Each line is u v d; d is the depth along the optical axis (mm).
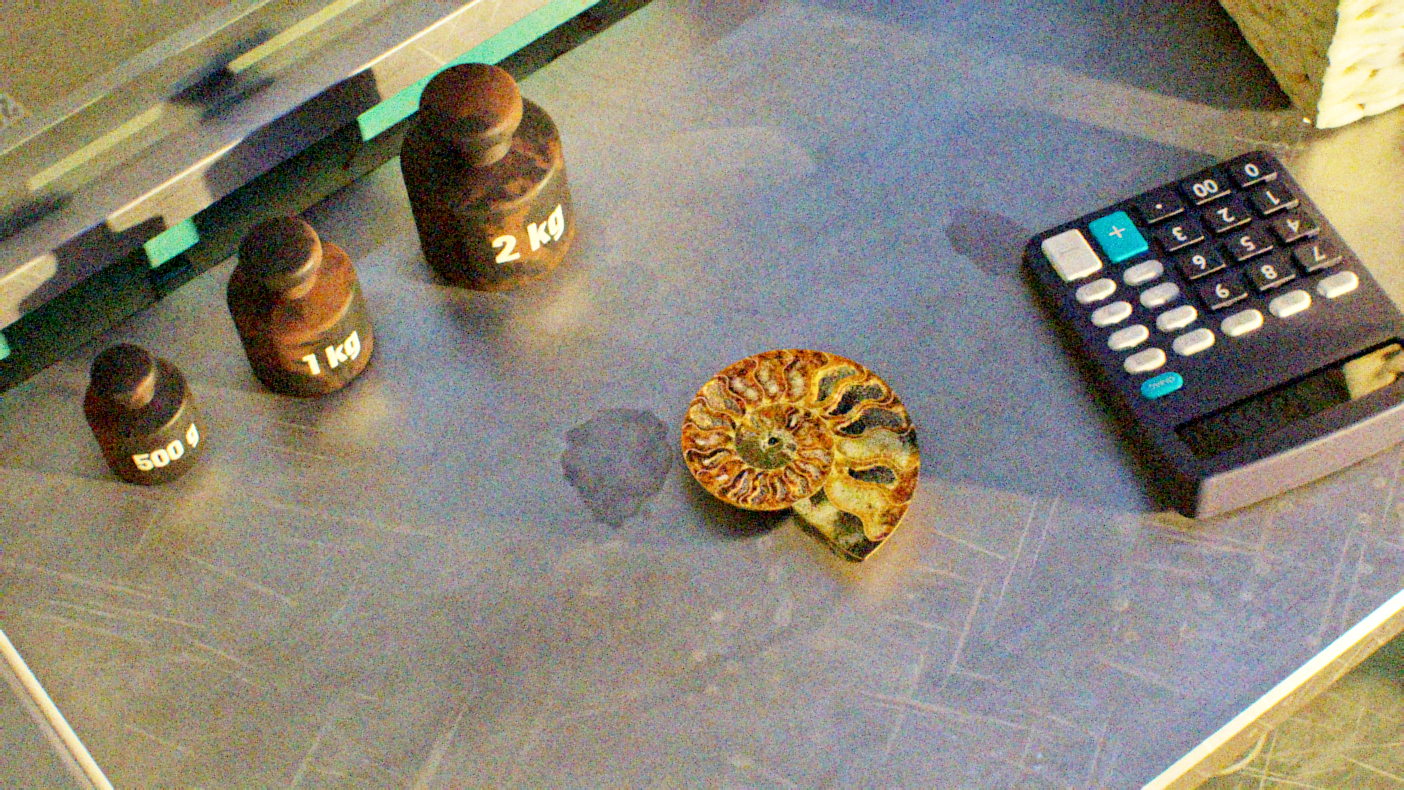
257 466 1154
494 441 1153
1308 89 1197
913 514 1121
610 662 1091
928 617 1094
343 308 1138
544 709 1081
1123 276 1162
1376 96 1206
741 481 1115
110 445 1126
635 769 1064
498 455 1149
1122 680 1073
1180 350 1130
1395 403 1097
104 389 1107
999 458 1133
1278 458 1087
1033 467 1130
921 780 1054
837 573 1107
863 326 1175
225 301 1203
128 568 1130
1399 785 1735
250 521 1139
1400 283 1170
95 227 1157
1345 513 1108
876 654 1086
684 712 1077
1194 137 1221
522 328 1185
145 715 1091
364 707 1087
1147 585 1096
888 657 1085
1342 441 1096
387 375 1176
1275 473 1095
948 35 1263
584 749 1070
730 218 1211
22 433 1171
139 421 1121
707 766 1063
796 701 1076
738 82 1255
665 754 1067
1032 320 1171
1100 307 1151
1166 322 1139
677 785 1059
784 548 1116
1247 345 1131
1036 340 1165
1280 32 1203
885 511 1102
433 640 1102
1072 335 1152
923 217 1205
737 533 1121
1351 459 1114
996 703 1070
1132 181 1209
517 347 1180
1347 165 1207
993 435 1140
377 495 1142
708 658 1089
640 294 1191
